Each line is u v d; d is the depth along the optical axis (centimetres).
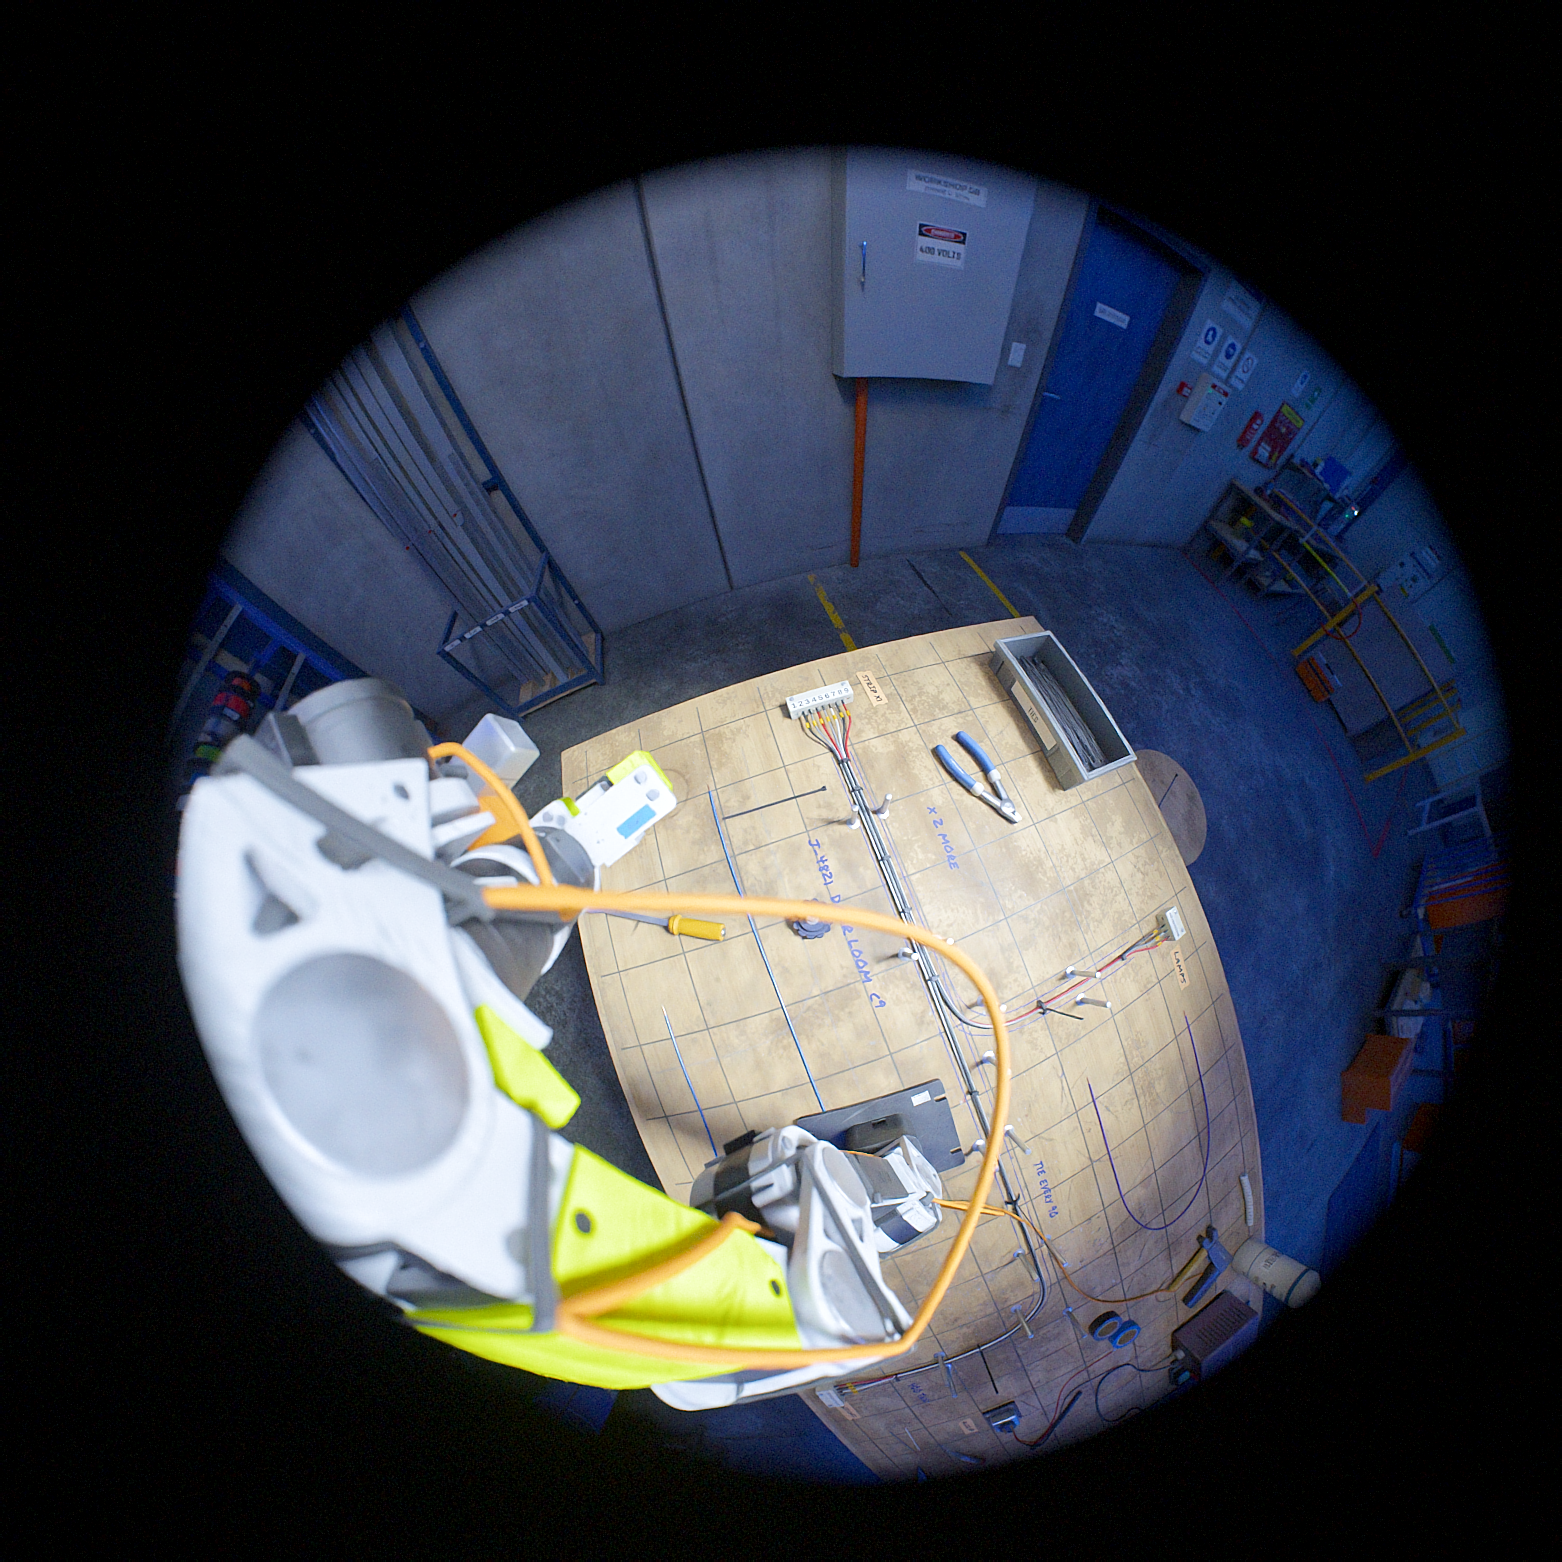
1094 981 41.6
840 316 65.7
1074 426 130.9
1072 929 44.0
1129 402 110.7
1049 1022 40.1
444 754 9.4
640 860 46.7
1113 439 136.3
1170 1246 25.0
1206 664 178.6
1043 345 81.5
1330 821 142.5
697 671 164.5
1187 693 168.4
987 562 196.2
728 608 178.7
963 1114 36.6
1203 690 170.3
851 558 185.0
